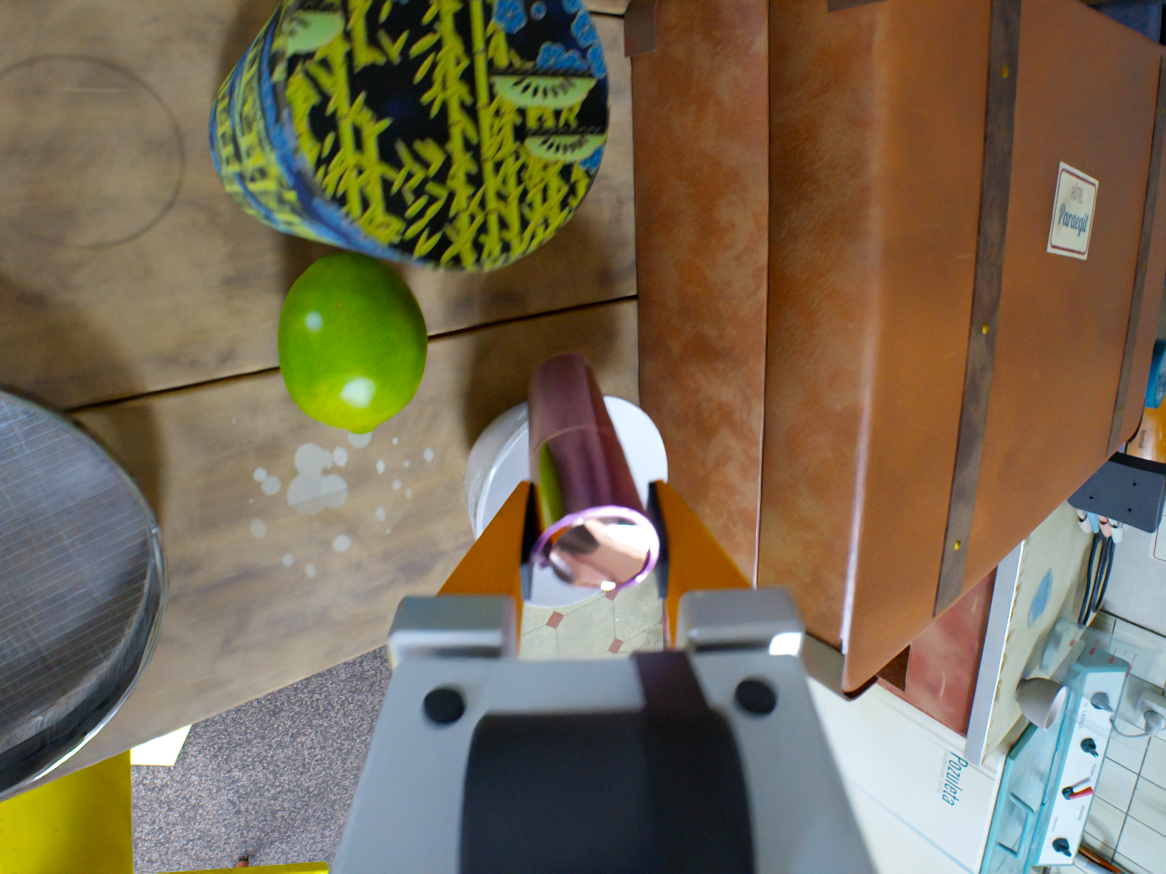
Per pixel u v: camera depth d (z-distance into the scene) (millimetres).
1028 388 367
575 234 339
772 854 70
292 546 278
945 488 318
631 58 338
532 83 144
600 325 359
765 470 309
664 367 357
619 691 92
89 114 208
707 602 113
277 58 113
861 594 284
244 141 159
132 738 248
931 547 321
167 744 1000
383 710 89
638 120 339
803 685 93
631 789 67
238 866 1107
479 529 259
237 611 267
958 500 327
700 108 303
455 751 82
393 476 302
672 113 318
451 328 307
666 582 138
